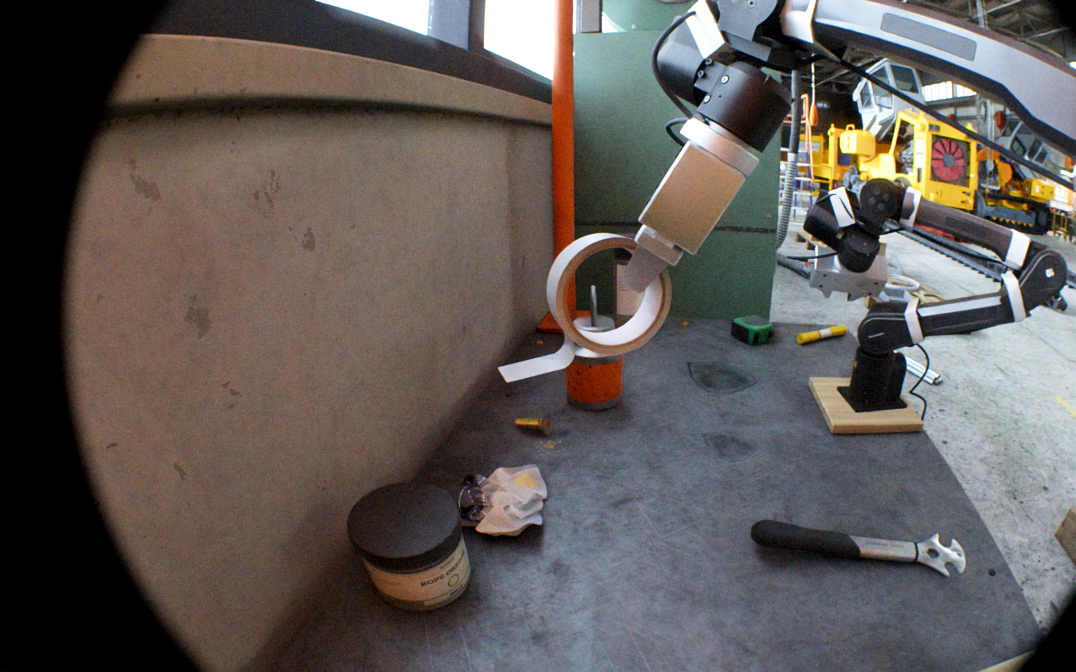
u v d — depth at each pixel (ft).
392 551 1.095
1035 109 0.480
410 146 1.878
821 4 0.770
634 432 2.182
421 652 1.022
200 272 0.889
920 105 0.800
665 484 1.817
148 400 0.713
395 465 1.884
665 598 1.271
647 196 4.051
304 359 1.332
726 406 2.390
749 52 0.971
